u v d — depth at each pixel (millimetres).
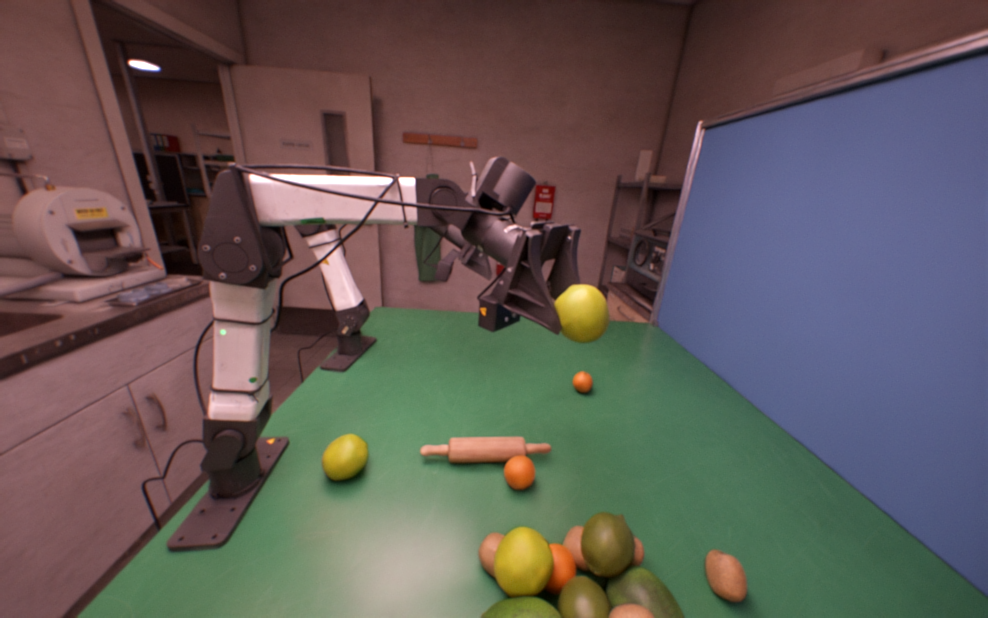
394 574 424
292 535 460
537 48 2504
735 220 941
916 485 525
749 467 639
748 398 861
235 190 354
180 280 1302
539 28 2461
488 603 401
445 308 3199
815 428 686
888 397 567
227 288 395
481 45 2483
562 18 2446
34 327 930
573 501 542
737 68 1982
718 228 1009
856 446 611
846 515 553
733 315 928
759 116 877
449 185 420
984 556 452
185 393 1329
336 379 822
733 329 925
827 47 1463
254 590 397
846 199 652
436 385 828
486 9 2409
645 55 2547
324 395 759
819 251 699
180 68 4971
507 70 2544
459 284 3121
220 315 411
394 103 2590
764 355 820
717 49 2162
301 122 2427
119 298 1121
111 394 1057
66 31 1394
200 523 457
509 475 542
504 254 435
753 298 863
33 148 1309
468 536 476
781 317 779
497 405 768
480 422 709
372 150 2495
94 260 1148
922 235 535
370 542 459
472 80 2558
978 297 471
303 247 2743
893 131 582
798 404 726
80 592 996
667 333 1253
